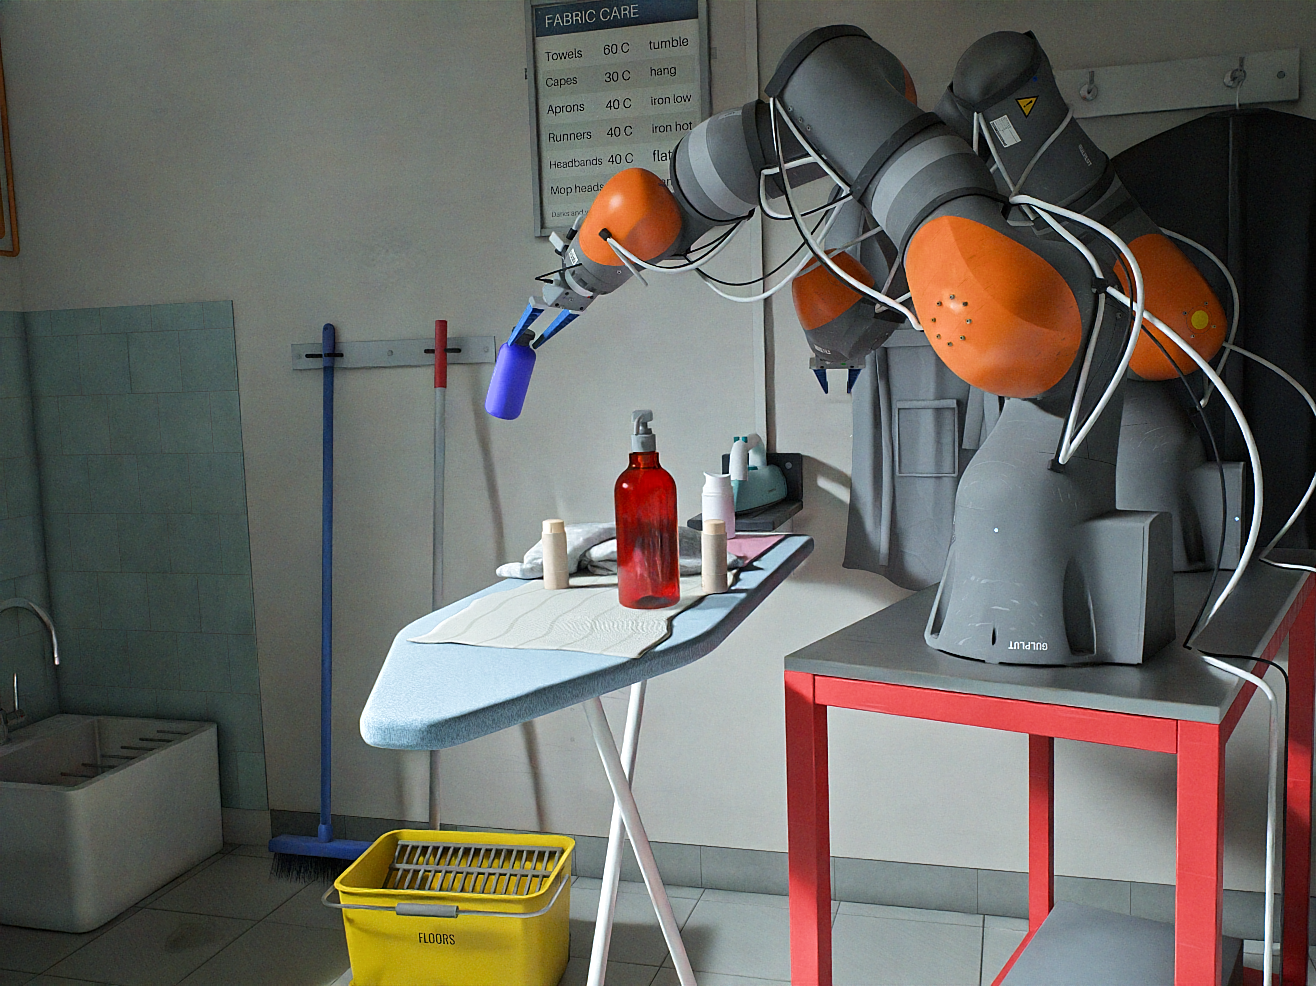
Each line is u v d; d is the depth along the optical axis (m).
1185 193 2.201
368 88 2.727
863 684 1.284
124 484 3.029
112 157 2.938
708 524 1.548
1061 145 1.673
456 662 1.244
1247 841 2.380
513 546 2.755
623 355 2.629
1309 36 2.193
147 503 3.016
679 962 1.805
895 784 2.567
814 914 1.346
